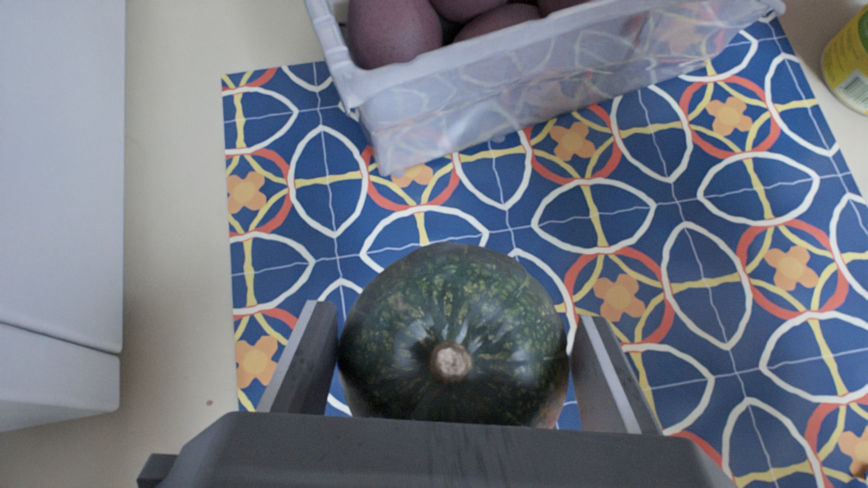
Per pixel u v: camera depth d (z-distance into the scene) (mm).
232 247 358
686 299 344
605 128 384
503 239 357
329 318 166
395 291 165
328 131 385
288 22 418
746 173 372
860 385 325
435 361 149
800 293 344
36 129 276
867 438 315
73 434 322
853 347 333
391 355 160
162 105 395
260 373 331
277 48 410
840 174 371
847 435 316
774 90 393
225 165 378
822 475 309
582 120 386
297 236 360
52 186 281
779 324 338
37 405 254
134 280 352
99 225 319
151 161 380
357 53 361
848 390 324
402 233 360
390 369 159
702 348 333
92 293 301
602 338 161
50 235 273
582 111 388
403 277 168
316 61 406
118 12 391
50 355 259
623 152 378
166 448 319
